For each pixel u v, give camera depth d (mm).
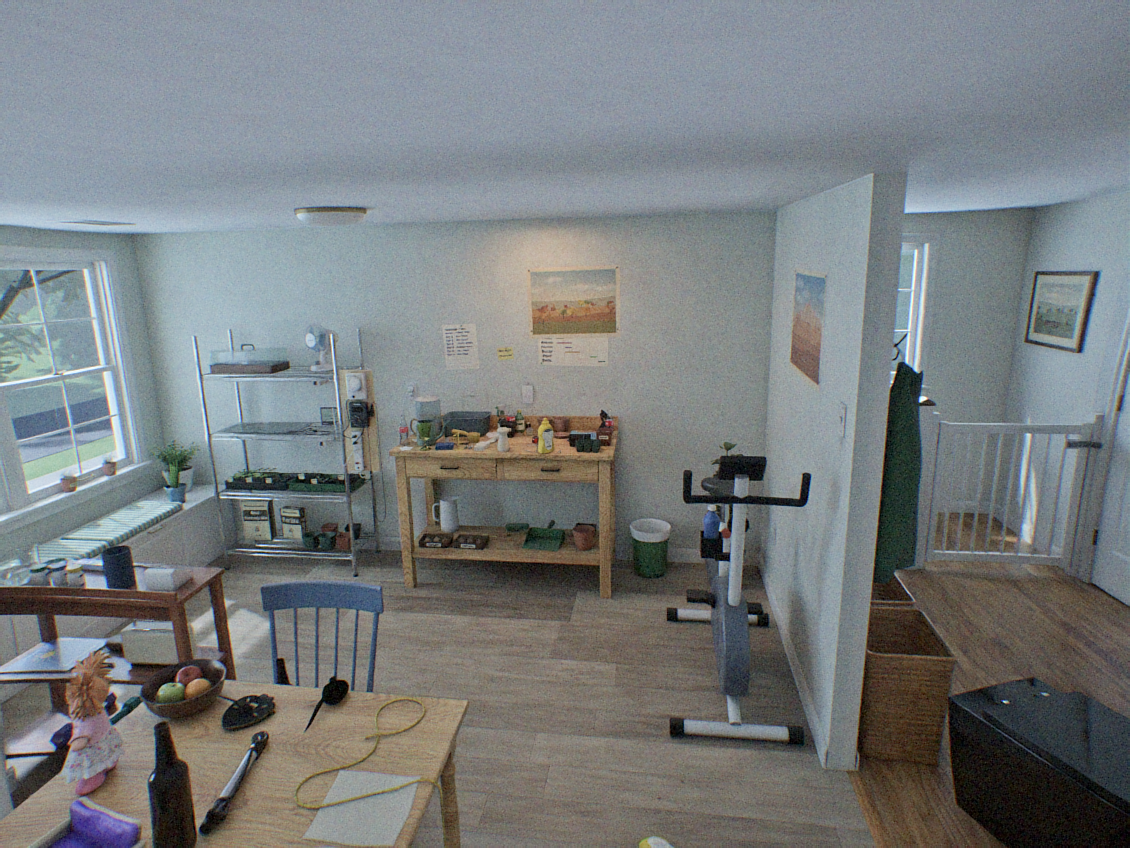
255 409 4640
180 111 1021
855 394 2299
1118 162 2335
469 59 802
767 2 643
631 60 825
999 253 4662
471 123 1184
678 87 967
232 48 734
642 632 3598
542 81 914
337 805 1512
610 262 4055
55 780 1648
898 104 1117
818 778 2562
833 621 2544
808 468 2993
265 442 4685
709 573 4063
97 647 2787
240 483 4408
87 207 2548
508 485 4480
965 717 2285
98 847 1399
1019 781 2170
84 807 1431
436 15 652
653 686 3147
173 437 4791
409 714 1817
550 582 4174
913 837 2317
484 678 3241
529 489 4464
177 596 2477
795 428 3279
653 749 2743
